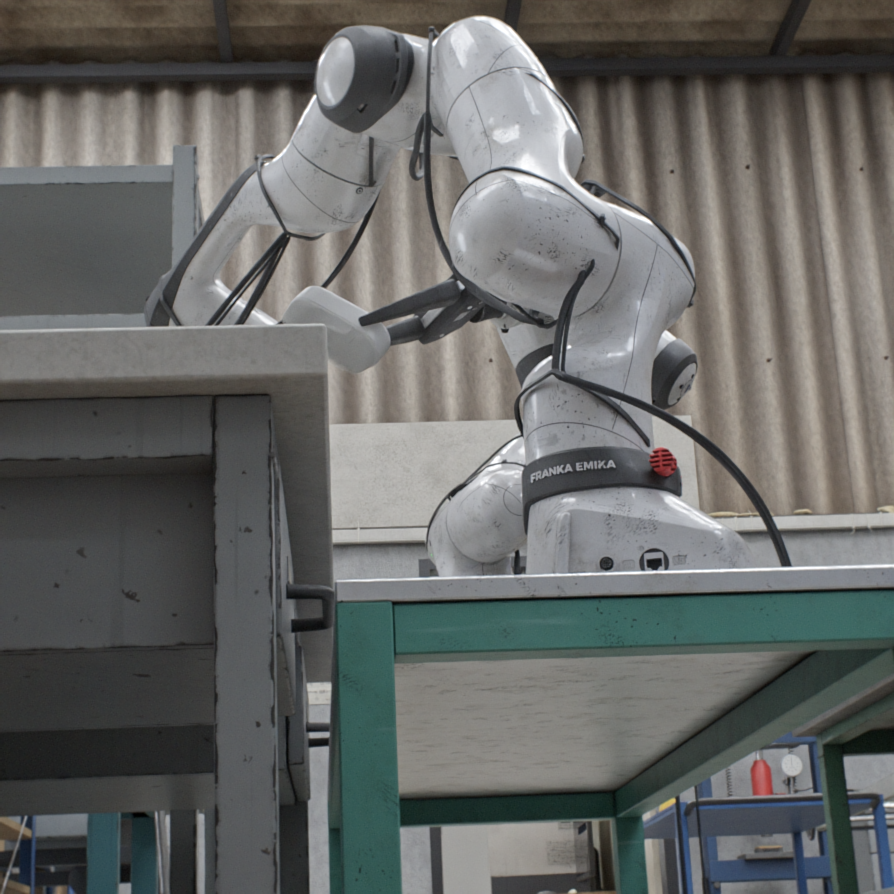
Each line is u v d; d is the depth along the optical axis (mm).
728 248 7855
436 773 2161
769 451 7539
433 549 2396
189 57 7990
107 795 1991
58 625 1180
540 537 1406
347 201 1832
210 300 1949
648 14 7795
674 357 2384
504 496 2259
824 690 1432
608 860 9368
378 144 1797
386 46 1662
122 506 1208
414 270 7721
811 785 7041
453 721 1752
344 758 1167
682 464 7443
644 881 2404
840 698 1472
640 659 1464
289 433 1284
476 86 1585
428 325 1958
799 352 7690
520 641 1202
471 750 1969
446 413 7502
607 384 1428
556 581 1215
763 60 7995
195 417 1188
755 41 8127
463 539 2322
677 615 1216
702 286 7799
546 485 1412
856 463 7524
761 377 7646
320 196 1825
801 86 8131
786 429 7593
